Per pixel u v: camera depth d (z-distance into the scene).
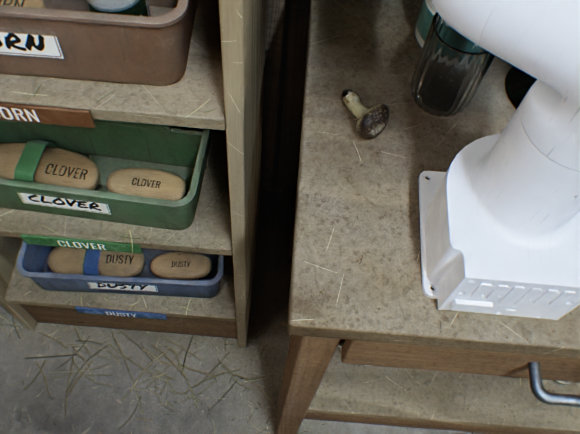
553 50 0.338
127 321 1.336
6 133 0.959
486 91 0.647
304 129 0.610
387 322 0.518
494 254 0.470
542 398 0.586
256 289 1.458
